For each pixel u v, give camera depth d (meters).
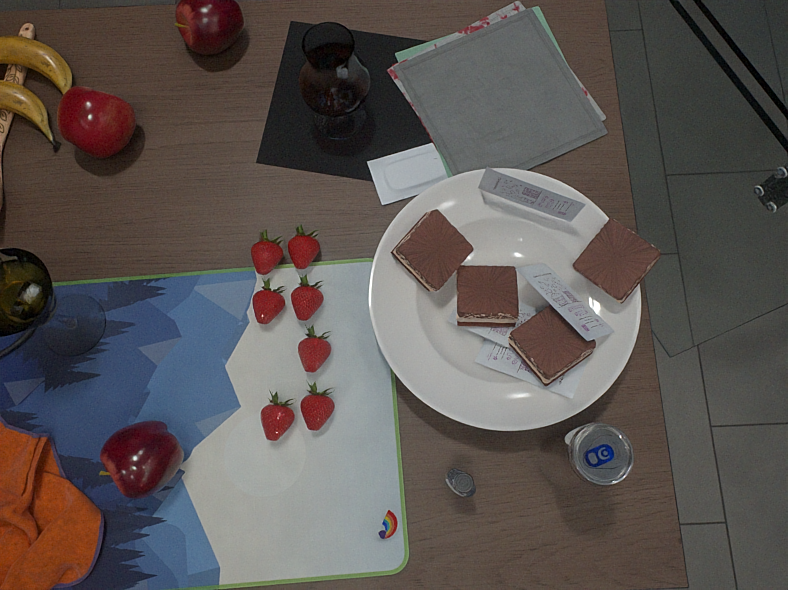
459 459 0.780
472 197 0.810
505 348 0.783
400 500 0.766
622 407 0.793
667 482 0.771
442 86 0.894
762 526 1.479
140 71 0.909
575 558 0.752
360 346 0.810
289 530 0.759
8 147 0.883
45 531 0.741
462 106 0.886
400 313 0.778
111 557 0.754
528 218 0.809
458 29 0.920
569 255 0.801
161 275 0.835
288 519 0.762
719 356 1.572
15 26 0.928
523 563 0.751
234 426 0.788
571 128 0.877
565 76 0.896
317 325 0.817
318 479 0.773
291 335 0.814
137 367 0.807
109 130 0.816
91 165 0.875
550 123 0.879
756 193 1.015
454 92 0.892
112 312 0.824
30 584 0.731
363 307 0.822
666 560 0.751
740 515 1.485
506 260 0.826
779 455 1.516
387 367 0.804
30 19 0.930
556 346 0.737
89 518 0.747
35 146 0.883
